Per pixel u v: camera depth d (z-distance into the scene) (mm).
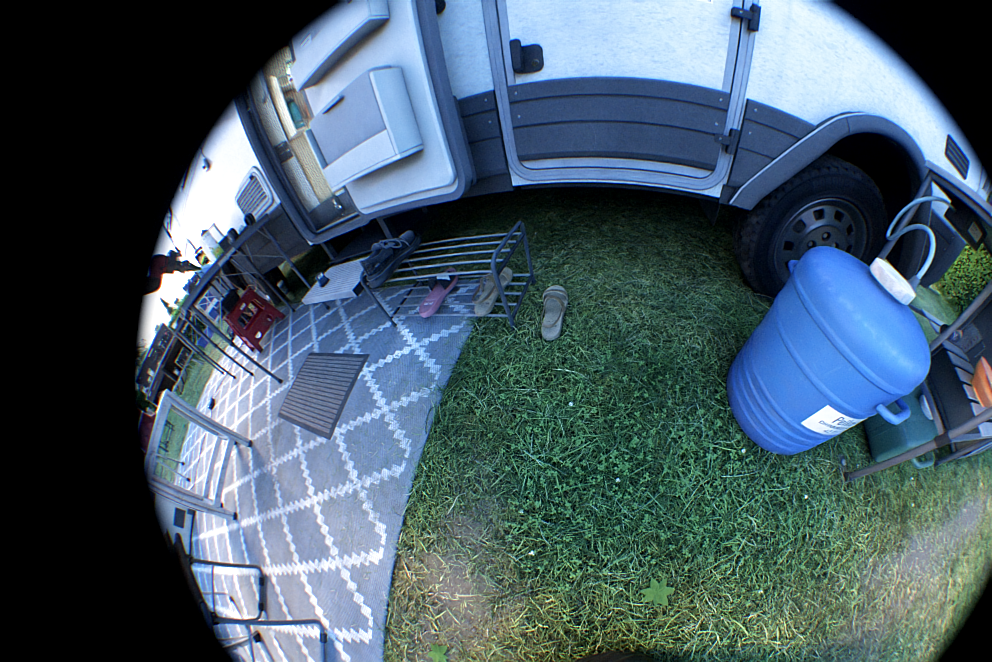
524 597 417
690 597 403
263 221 438
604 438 578
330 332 902
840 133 240
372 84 168
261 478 492
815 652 253
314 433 615
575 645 352
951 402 393
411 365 756
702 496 529
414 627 354
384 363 767
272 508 439
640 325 811
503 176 570
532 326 822
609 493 527
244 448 546
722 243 1103
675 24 179
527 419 653
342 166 320
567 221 1167
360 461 574
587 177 560
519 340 762
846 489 478
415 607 384
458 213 1480
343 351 820
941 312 1047
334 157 301
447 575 439
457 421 653
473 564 453
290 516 443
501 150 489
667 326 801
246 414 648
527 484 552
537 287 919
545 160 523
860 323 240
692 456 571
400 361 766
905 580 255
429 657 314
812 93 207
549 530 504
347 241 1606
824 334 304
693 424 624
